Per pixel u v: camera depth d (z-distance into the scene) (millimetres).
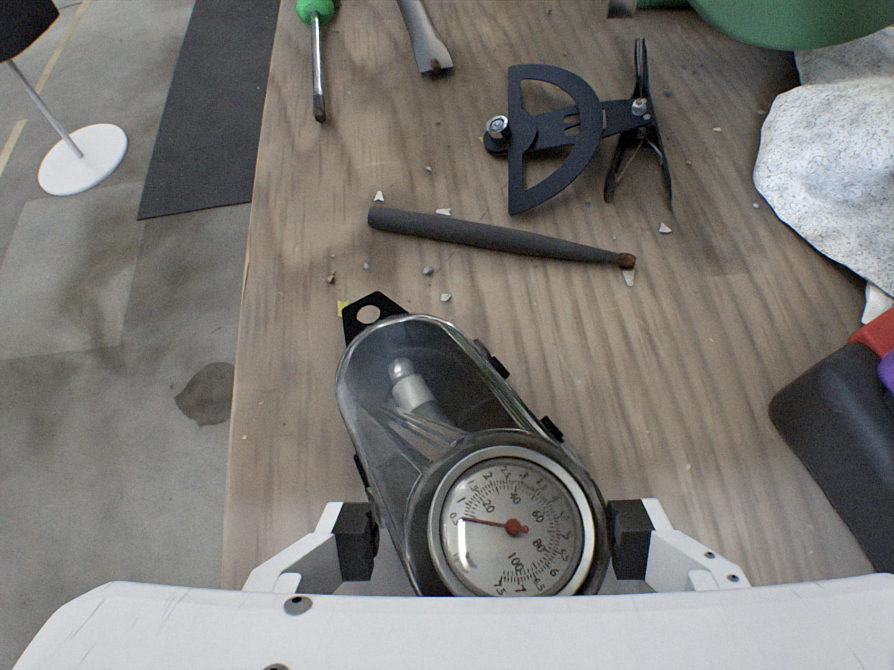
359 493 183
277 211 245
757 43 241
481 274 225
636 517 142
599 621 98
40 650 90
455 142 263
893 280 197
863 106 208
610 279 222
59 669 87
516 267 226
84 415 1099
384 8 325
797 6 222
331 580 142
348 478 186
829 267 222
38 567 945
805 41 240
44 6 1050
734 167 251
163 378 1137
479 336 211
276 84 291
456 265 228
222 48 1712
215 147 1472
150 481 1029
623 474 184
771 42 241
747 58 294
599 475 184
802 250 227
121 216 1369
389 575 170
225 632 98
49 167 1468
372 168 256
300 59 302
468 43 303
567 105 275
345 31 314
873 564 164
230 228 1332
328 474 187
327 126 272
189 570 947
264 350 211
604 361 204
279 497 183
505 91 281
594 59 293
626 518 142
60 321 1217
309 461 189
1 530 978
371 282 225
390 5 326
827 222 220
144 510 1001
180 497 1013
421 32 288
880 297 201
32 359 1169
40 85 1702
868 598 95
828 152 212
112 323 1209
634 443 189
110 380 1138
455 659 92
